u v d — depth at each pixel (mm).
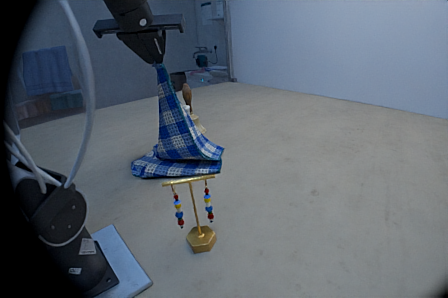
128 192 411
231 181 447
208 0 2622
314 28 994
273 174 468
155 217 353
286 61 1147
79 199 200
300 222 344
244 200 394
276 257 286
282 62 1165
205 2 2668
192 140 440
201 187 430
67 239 183
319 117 791
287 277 258
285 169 485
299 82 1134
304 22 1016
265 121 761
